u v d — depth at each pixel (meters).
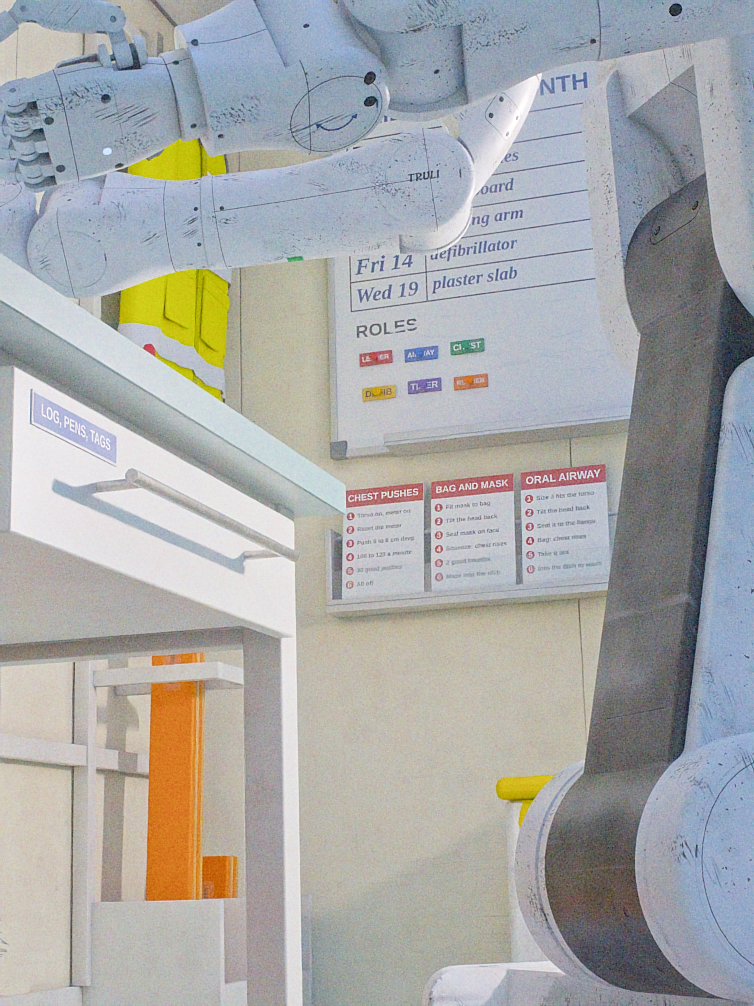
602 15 0.971
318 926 2.744
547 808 1.061
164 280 2.674
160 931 2.365
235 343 3.021
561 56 0.996
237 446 1.328
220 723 2.875
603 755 1.041
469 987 1.123
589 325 2.797
